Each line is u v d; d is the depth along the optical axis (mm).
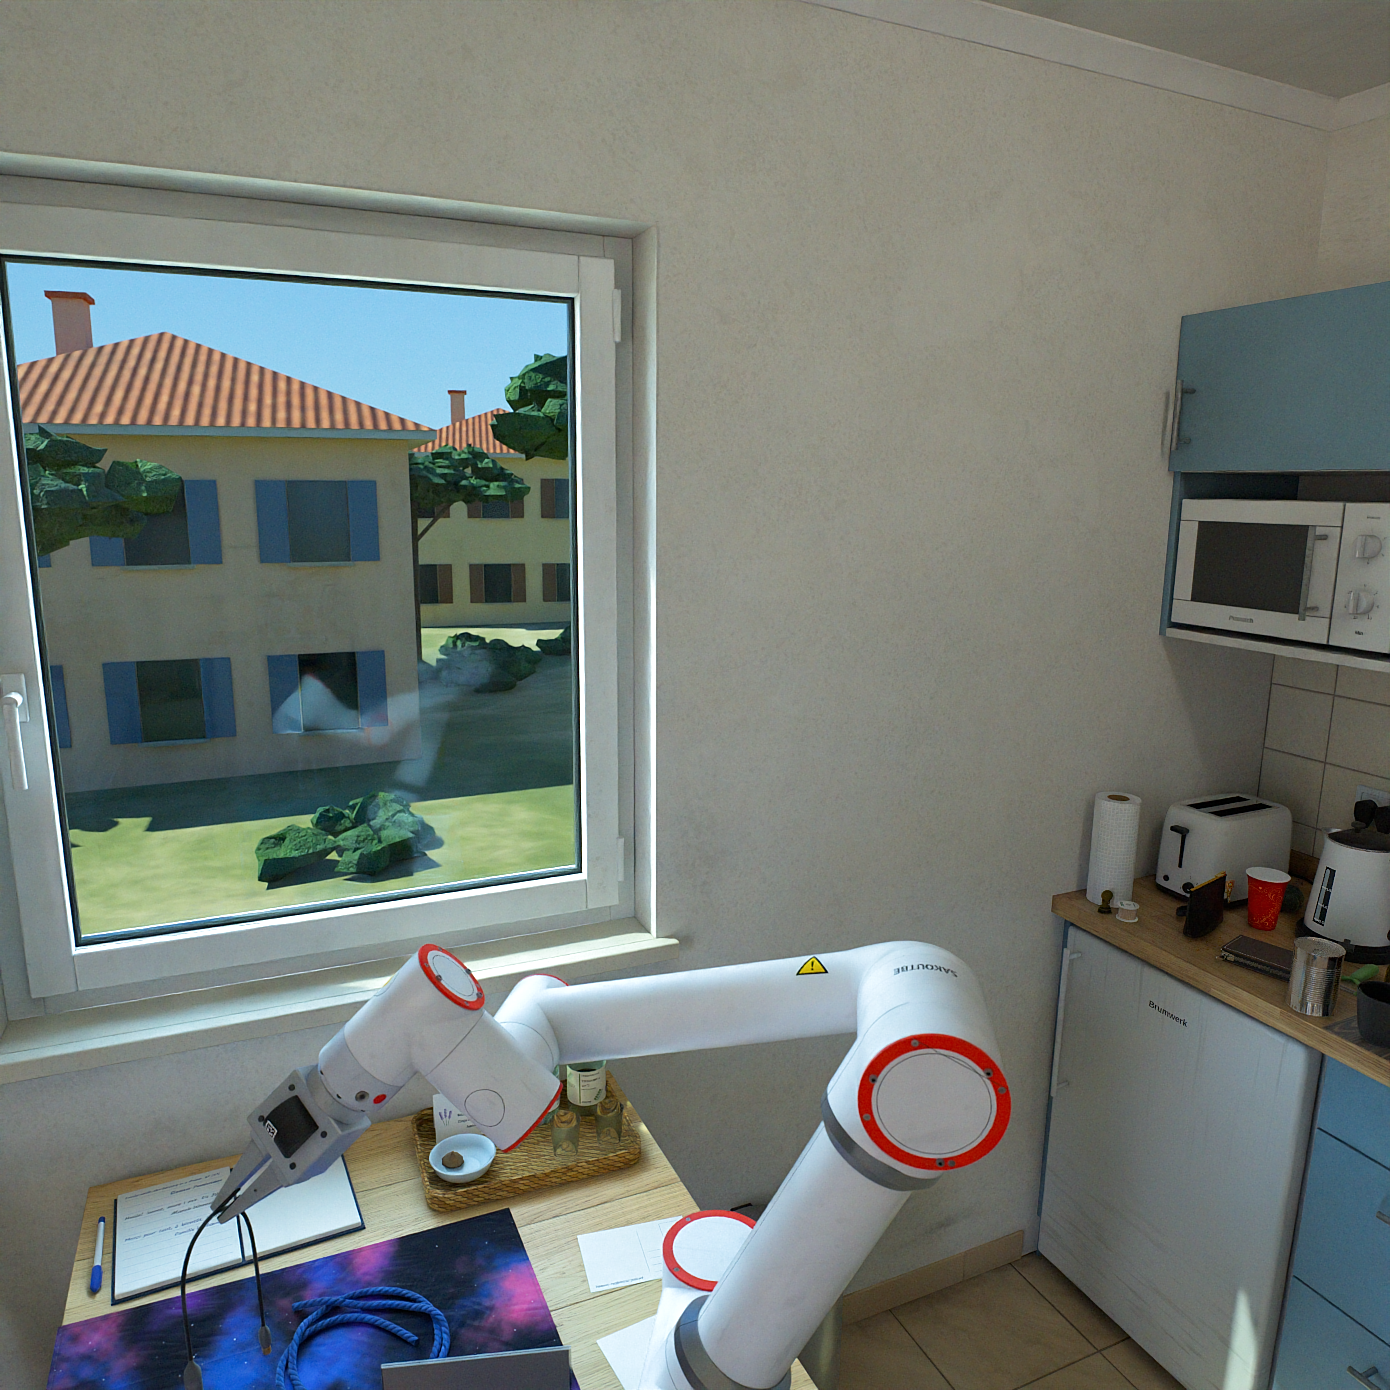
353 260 1458
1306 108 2028
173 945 1527
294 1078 928
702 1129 1897
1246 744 2333
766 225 1624
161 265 1384
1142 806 2226
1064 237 1866
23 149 1213
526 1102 910
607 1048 993
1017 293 1846
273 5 1292
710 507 1673
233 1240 1331
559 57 1448
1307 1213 1701
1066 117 1821
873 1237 835
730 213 1596
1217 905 1972
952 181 1748
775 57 1579
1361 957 1839
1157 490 2075
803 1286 840
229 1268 1293
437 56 1382
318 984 1601
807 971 965
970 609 1932
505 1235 1364
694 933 1811
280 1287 1266
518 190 1459
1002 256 1818
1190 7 1661
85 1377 1126
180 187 1360
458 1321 1219
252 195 1400
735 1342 866
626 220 1533
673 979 1001
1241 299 2077
